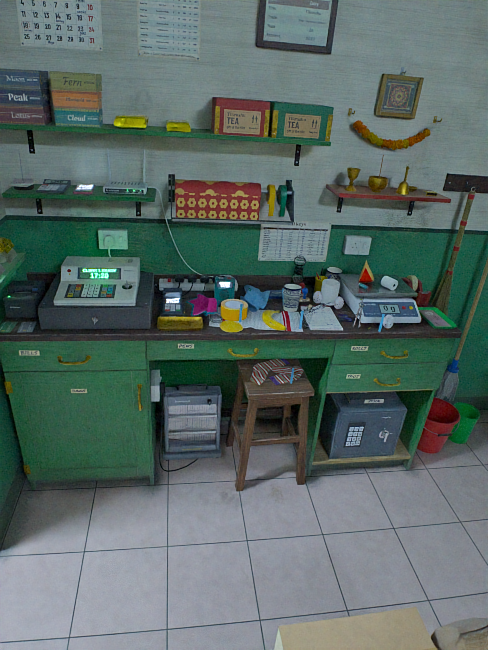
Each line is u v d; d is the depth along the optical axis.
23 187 1.763
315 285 2.153
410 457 2.343
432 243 2.282
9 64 1.675
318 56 1.810
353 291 1.977
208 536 1.952
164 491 2.151
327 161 2.016
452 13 1.796
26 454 1.965
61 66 1.704
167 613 1.649
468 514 2.147
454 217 2.230
